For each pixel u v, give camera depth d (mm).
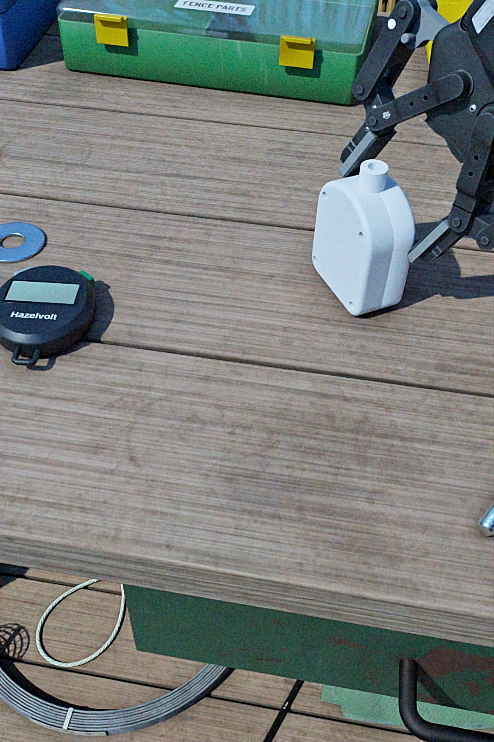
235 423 410
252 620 414
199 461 392
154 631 448
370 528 366
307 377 435
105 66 687
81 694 865
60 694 864
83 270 498
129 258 508
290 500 376
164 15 736
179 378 432
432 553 357
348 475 388
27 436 401
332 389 429
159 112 650
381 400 424
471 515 373
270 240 526
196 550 356
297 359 445
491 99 370
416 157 608
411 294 489
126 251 514
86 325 448
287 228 537
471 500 379
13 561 379
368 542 361
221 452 396
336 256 466
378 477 387
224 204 555
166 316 469
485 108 374
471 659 403
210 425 409
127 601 424
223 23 700
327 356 448
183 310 473
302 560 353
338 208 445
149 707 840
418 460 395
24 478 382
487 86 369
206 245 520
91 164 590
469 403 424
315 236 486
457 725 815
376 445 402
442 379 437
